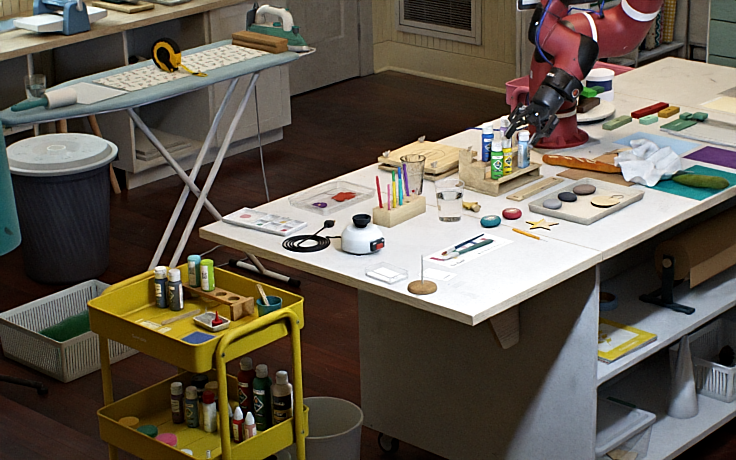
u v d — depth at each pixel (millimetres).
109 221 6194
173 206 6923
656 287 4689
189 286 4044
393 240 4028
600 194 4299
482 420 4406
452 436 4503
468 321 3589
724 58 6741
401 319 4515
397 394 4610
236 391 4154
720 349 5076
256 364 5402
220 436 3739
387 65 8988
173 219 5789
